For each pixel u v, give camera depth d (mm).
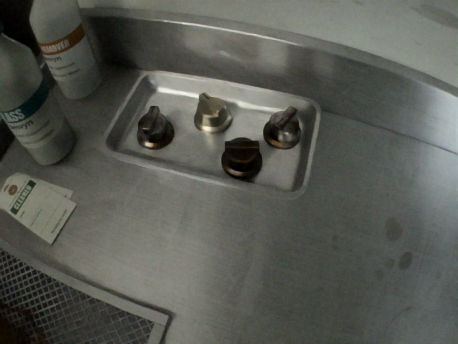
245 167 387
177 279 344
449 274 332
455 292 319
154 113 404
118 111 421
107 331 307
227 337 313
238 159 380
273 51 402
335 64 385
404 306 319
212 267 350
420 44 334
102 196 393
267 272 347
